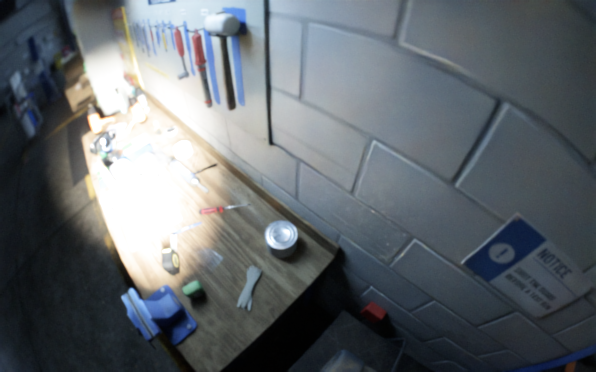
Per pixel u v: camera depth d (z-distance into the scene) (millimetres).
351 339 842
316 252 935
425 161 447
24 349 683
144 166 1154
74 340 1057
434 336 792
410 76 368
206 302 768
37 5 3369
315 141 647
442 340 767
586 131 172
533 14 158
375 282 864
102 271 1550
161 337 1313
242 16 520
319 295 1451
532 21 166
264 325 735
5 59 3245
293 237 884
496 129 305
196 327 694
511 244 373
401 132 450
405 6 294
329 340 839
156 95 1529
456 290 570
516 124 273
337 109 529
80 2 1098
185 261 864
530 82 221
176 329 671
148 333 531
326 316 1552
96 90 1853
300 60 513
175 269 791
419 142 433
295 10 431
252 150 926
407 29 317
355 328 874
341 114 530
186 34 748
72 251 1596
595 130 156
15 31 2996
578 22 102
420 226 551
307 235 980
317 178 740
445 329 712
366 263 828
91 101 3570
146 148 1286
